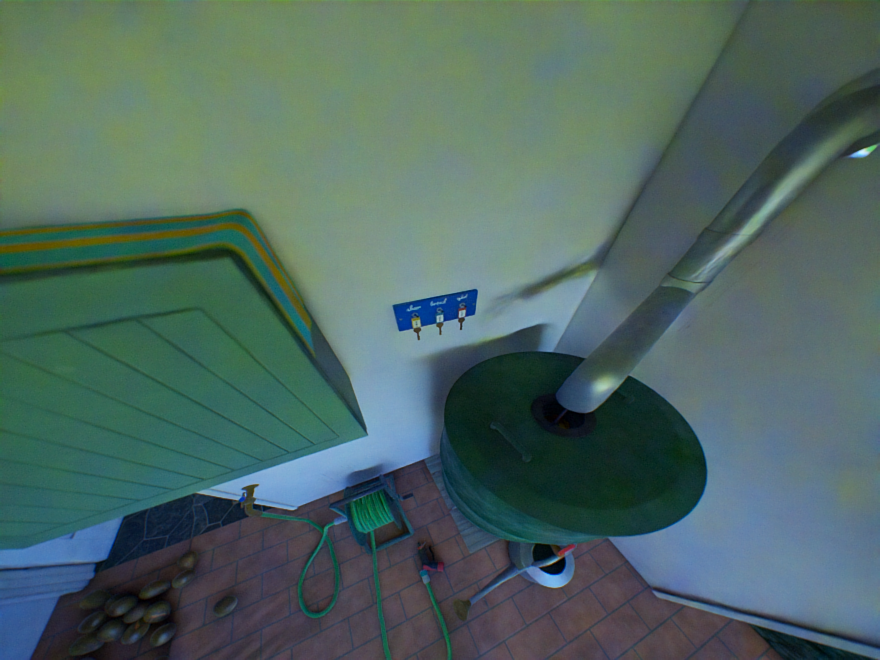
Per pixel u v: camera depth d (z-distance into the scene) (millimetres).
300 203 381
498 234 553
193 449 389
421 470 1643
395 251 495
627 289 736
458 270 588
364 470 1434
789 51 382
